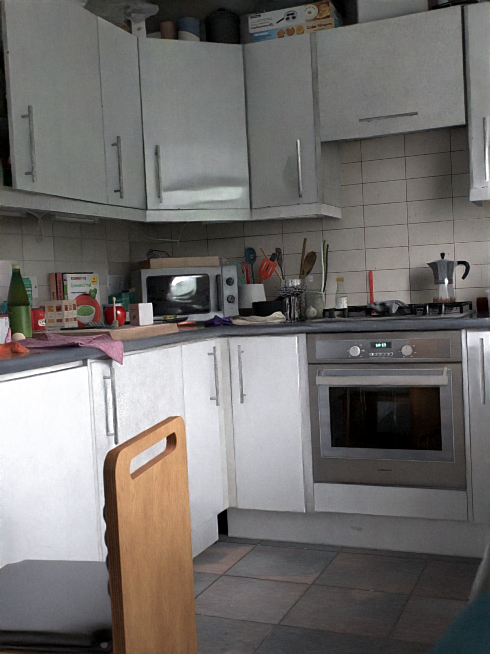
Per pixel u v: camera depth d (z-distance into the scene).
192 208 3.394
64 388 2.283
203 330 3.099
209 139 3.415
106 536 1.459
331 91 3.319
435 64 3.147
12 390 2.073
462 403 2.912
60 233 3.293
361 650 2.280
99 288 3.551
